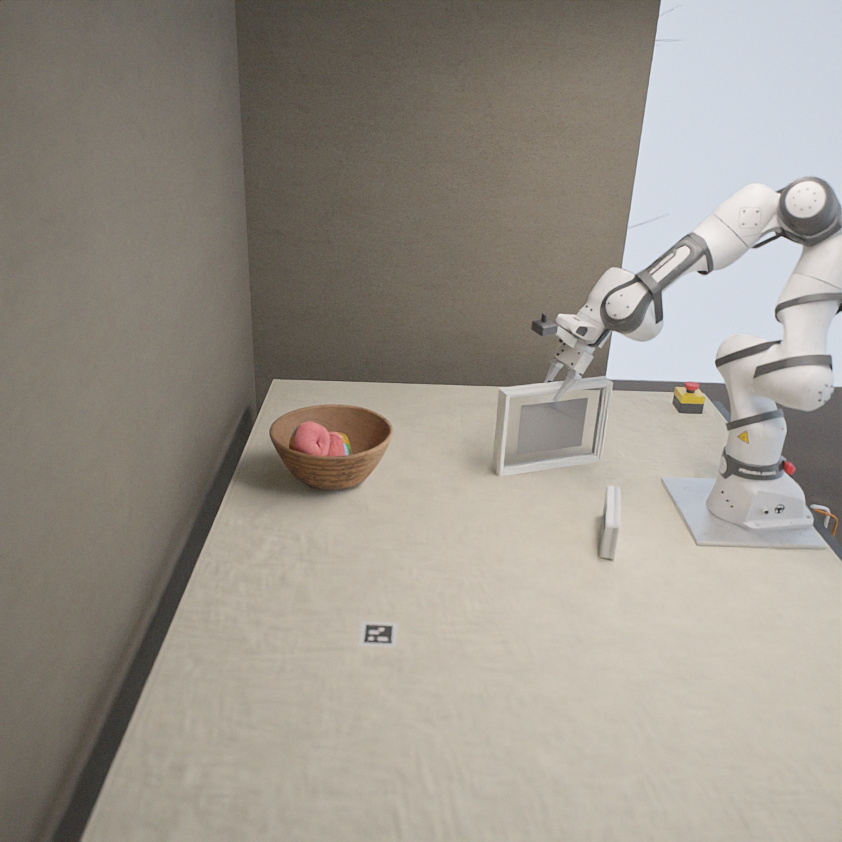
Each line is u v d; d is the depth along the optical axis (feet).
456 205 7.712
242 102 7.298
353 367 8.406
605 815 3.577
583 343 6.043
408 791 3.650
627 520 5.818
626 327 5.590
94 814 3.480
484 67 7.199
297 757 3.797
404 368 8.418
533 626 4.718
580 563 5.312
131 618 4.706
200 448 6.222
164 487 5.293
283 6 6.973
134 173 4.526
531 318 8.203
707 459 6.739
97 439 4.091
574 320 5.947
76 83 3.701
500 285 8.052
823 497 11.388
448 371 8.438
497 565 5.255
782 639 4.701
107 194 4.127
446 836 3.451
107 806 3.519
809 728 4.087
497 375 8.464
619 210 7.752
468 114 7.366
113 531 4.363
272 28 7.045
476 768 3.780
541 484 6.245
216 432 6.751
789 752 3.941
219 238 6.647
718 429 7.283
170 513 5.451
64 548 3.724
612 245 7.895
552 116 7.382
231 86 6.923
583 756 3.869
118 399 4.378
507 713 4.098
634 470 6.512
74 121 3.692
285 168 7.547
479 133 7.437
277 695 4.147
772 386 5.298
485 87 7.270
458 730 3.984
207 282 6.285
